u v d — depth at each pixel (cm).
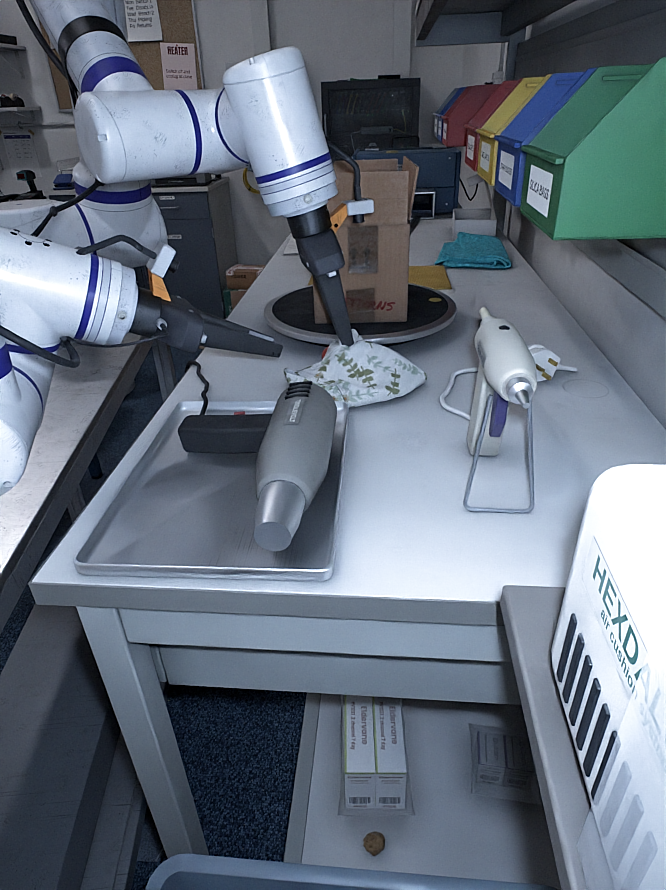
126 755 115.5
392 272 94.7
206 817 118.9
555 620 36.8
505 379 52.0
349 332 84.0
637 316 96.1
